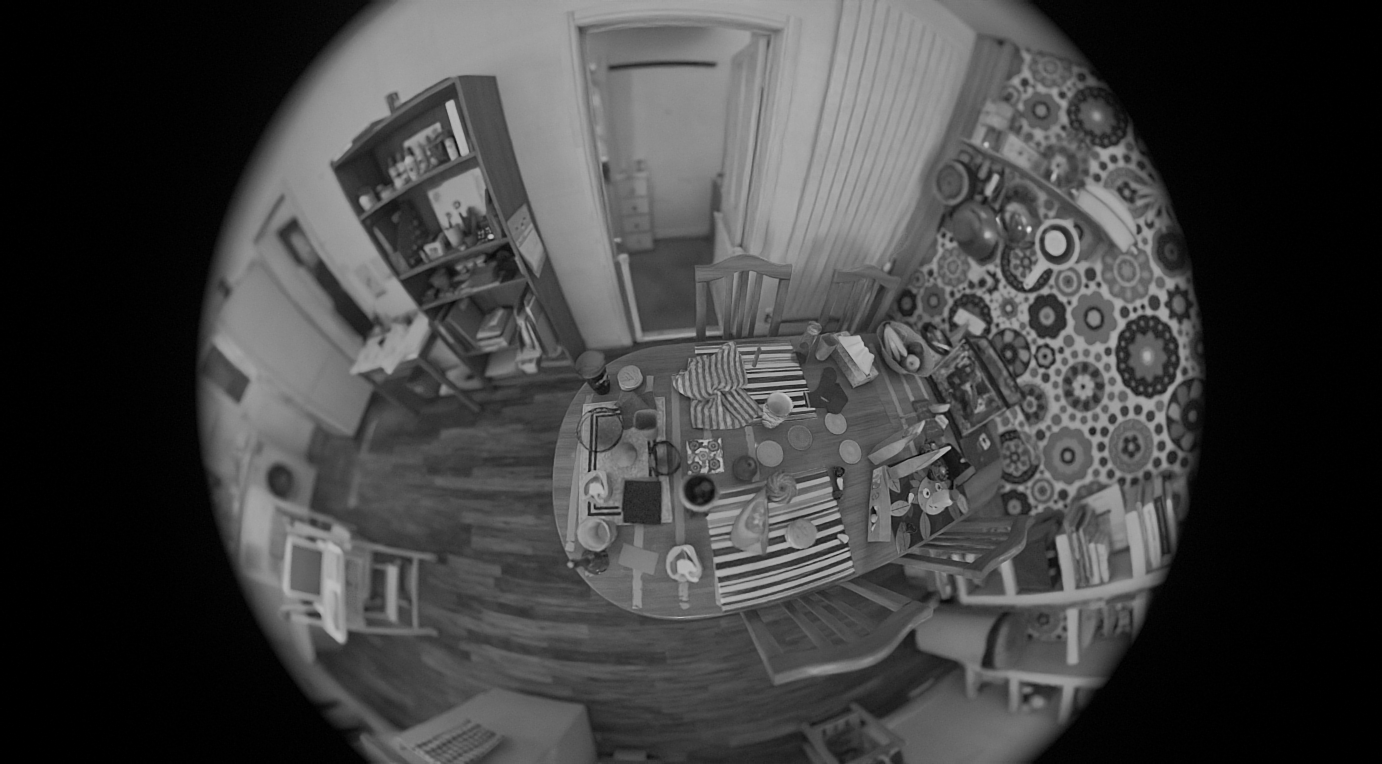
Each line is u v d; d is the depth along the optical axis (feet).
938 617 2.476
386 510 3.412
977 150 1.814
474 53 0.991
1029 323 2.093
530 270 3.392
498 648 2.528
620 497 2.184
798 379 3.012
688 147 6.628
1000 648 1.052
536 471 4.560
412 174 1.603
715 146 6.676
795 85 2.159
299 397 2.136
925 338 3.083
